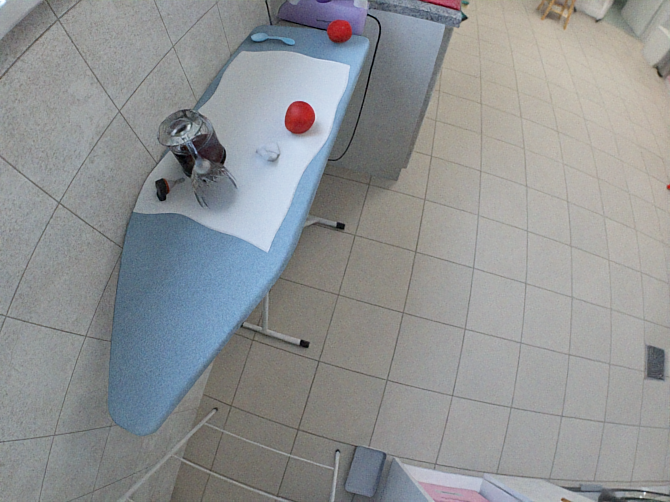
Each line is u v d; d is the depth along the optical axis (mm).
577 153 1666
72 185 425
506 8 2382
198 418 1180
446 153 1644
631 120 1829
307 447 1138
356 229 1481
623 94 1956
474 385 1206
